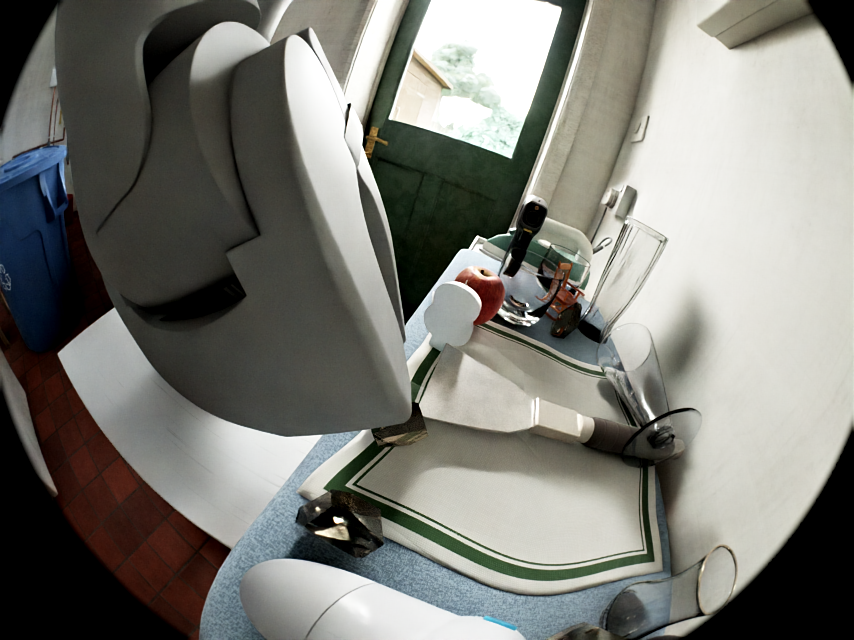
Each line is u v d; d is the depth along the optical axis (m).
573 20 0.831
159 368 0.052
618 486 0.159
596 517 0.131
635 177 0.617
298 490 0.116
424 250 1.387
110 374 0.129
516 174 1.139
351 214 0.059
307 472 0.131
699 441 0.161
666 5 0.432
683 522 0.104
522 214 0.425
